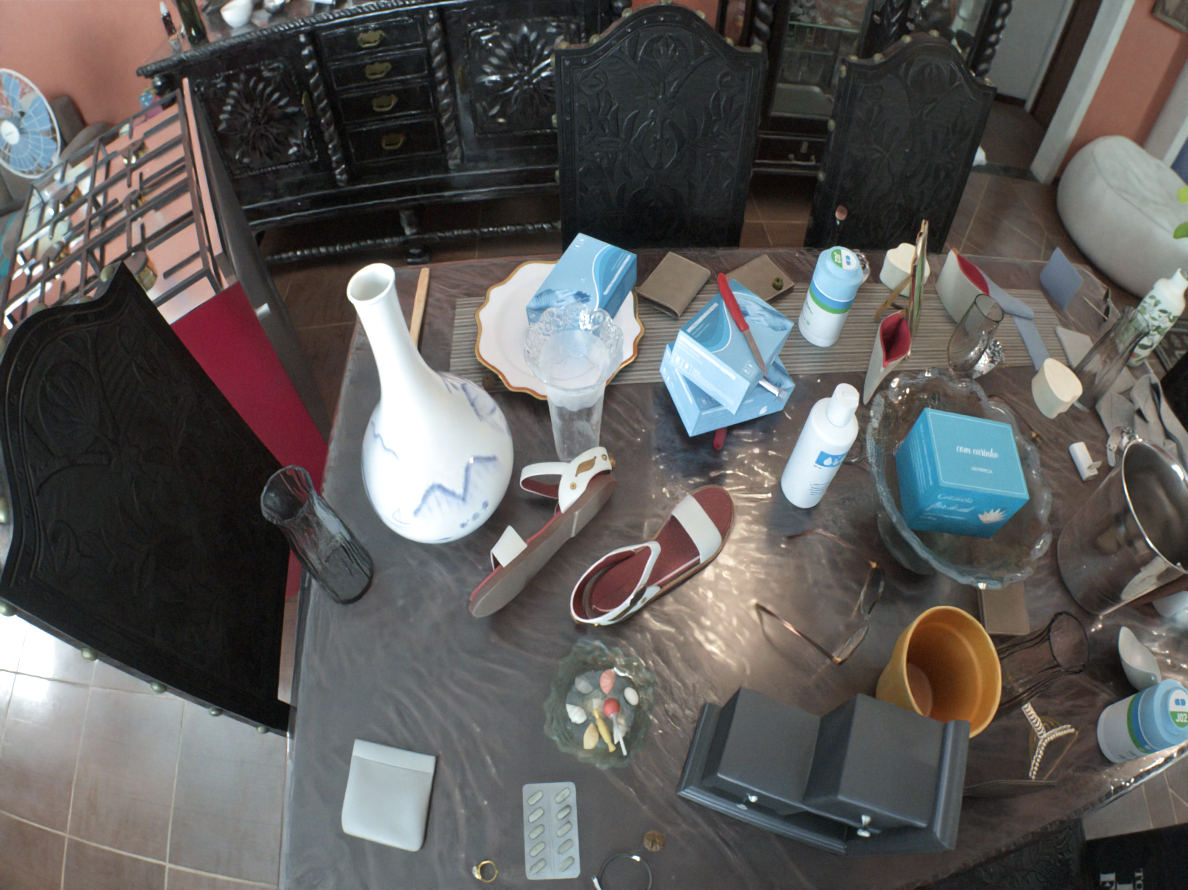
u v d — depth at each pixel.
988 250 2.370
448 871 0.561
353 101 1.719
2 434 0.401
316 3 1.482
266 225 1.969
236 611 0.782
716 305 0.817
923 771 0.427
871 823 0.472
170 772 1.218
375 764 0.614
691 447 0.858
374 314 0.537
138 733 1.260
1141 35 1.960
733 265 1.070
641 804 0.605
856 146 1.134
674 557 0.744
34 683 1.283
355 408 0.892
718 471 0.836
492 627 0.716
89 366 0.539
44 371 0.465
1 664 1.294
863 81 1.030
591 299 0.912
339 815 0.585
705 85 1.034
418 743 0.637
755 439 0.865
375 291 0.567
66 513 0.478
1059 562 0.734
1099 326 1.032
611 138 1.103
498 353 0.923
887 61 1.000
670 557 0.744
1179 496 0.606
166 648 0.608
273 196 1.914
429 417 0.652
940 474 0.624
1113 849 0.709
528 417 0.884
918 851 0.416
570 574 0.755
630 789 0.615
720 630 0.714
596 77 1.014
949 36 1.759
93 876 1.029
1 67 1.657
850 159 1.156
